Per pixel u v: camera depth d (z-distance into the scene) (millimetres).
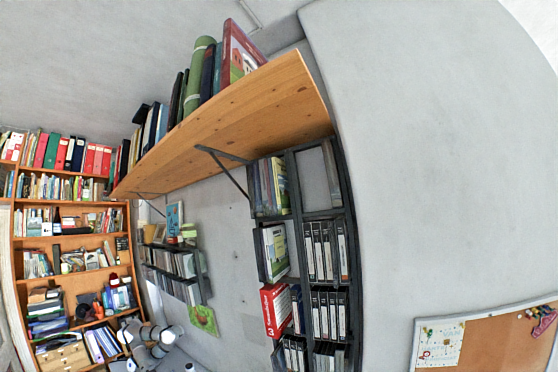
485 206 209
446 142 260
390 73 324
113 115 852
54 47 283
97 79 546
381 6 319
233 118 369
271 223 652
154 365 637
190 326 933
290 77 260
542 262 114
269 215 515
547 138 118
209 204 849
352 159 372
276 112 370
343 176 444
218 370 780
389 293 299
